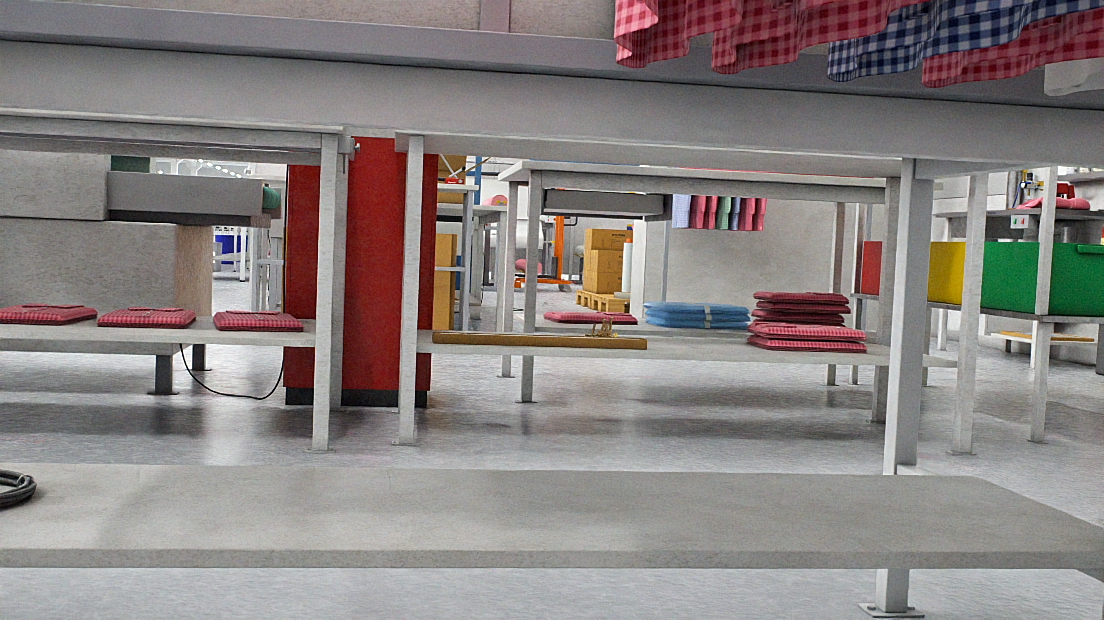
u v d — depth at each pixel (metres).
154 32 1.011
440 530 1.192
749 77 1.090
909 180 1.779
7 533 1.110
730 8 0.788
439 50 1.047
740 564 1.165
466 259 5.986
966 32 0.836
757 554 1.166
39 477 1.361
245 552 1.093
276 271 6.663
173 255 3.854
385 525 1.203
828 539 1.223
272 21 1.025
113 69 1.051
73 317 3.186
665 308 4.330
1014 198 7.271
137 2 1.083
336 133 2.924
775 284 8.129
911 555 1.190
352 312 3.798
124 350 3.852
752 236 8.082
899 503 1.420
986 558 1.203
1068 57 0.861
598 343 3.311
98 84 1.050
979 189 3.318
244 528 1.167
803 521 1.302
